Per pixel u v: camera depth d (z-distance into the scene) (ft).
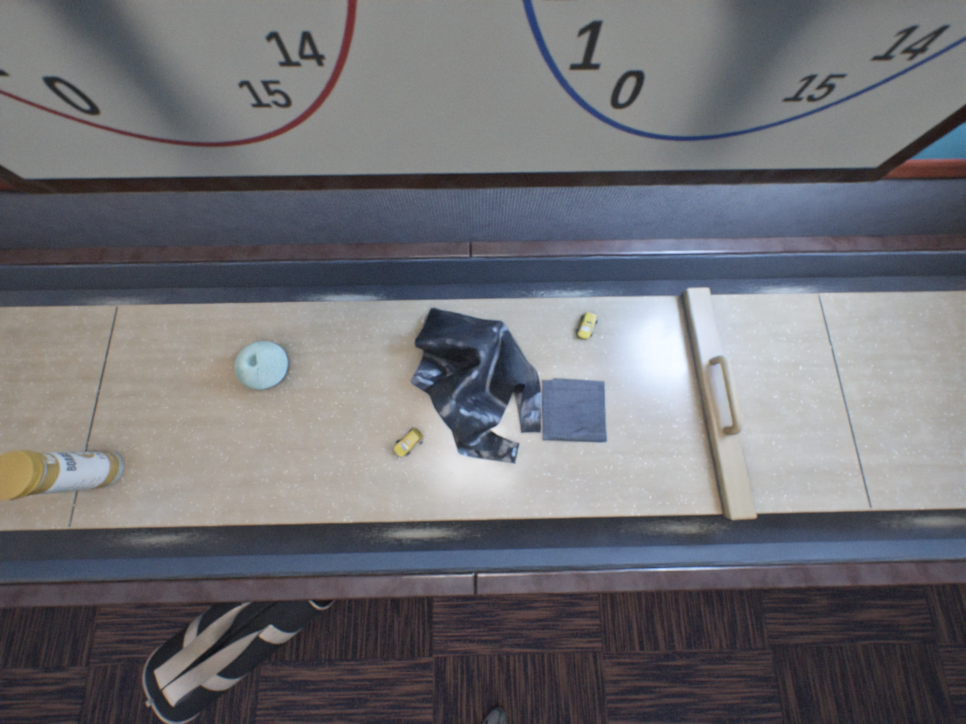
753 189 2.573
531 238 3.124
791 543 2.543
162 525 2.332
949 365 2.599
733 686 4.280
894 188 2.593
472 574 2.162
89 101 0.617
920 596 4.506
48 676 4.264
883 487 2.409
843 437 2.481
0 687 4.236
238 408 2.502
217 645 3.677
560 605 4.461
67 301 2.941
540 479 2.408
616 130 0.696
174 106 0.629
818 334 2.646
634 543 2.560
